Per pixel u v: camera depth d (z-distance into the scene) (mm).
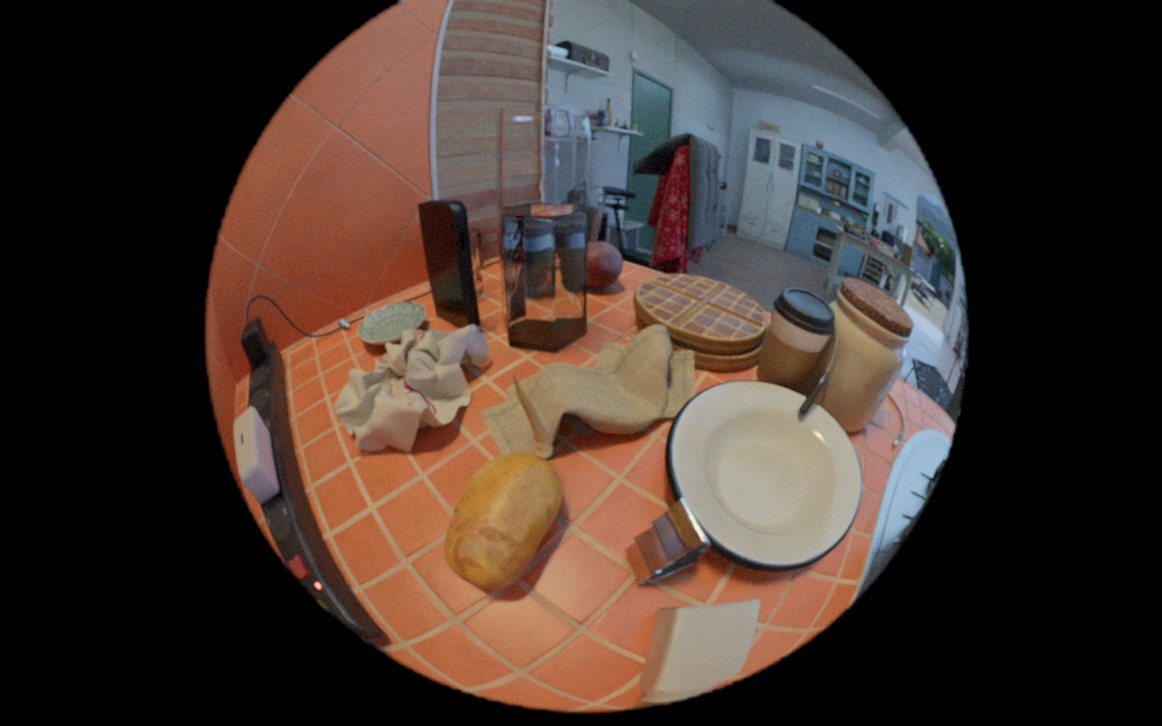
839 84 1587
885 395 191
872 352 184
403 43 221
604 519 180
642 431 247
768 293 2835
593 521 178
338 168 274
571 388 234
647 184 2980
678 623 84
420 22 207
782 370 244
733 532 141
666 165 1737
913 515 92
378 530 146
